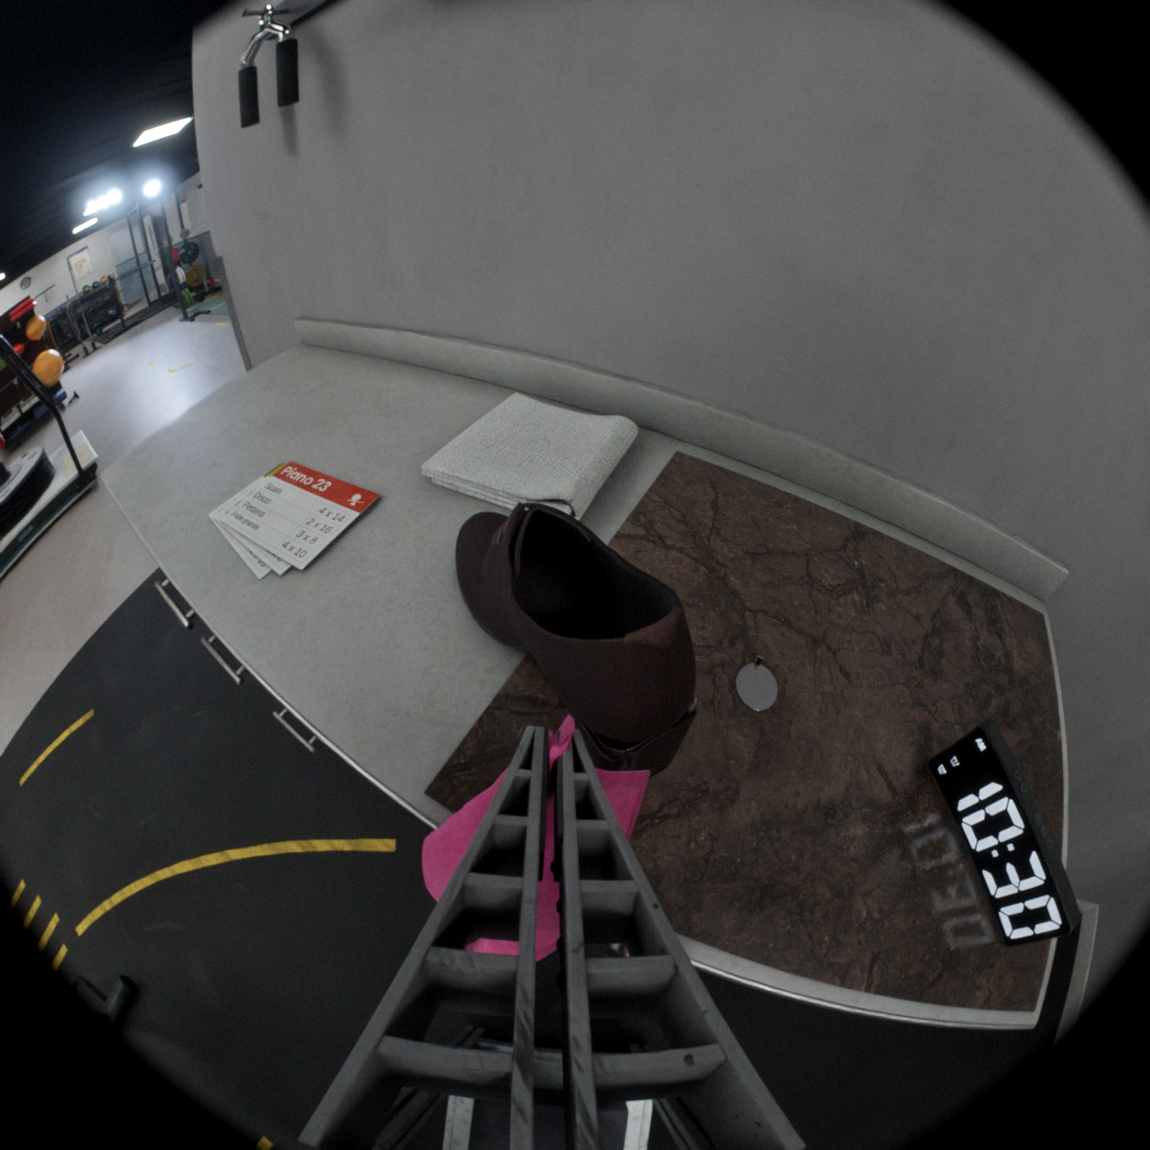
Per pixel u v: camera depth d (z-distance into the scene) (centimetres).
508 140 35.2
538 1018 70.1
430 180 41.6
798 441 43.0
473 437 44.6
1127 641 31.9
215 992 57.5
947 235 24.3
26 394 238.8
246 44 28.2
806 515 42.5
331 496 40.8
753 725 28.1
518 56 27.5
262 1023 56.1
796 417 43.0
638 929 5.6
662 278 40.1
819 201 28.3
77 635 118.7
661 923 5.1
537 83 29.5
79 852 67.3
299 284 62.8
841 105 21.3
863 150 23.2
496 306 50.8
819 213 29.0
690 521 40.8
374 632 31.7
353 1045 58.7
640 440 49.5
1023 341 25.7
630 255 39.8
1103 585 31.6
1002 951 15.5
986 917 17.5
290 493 41.0
